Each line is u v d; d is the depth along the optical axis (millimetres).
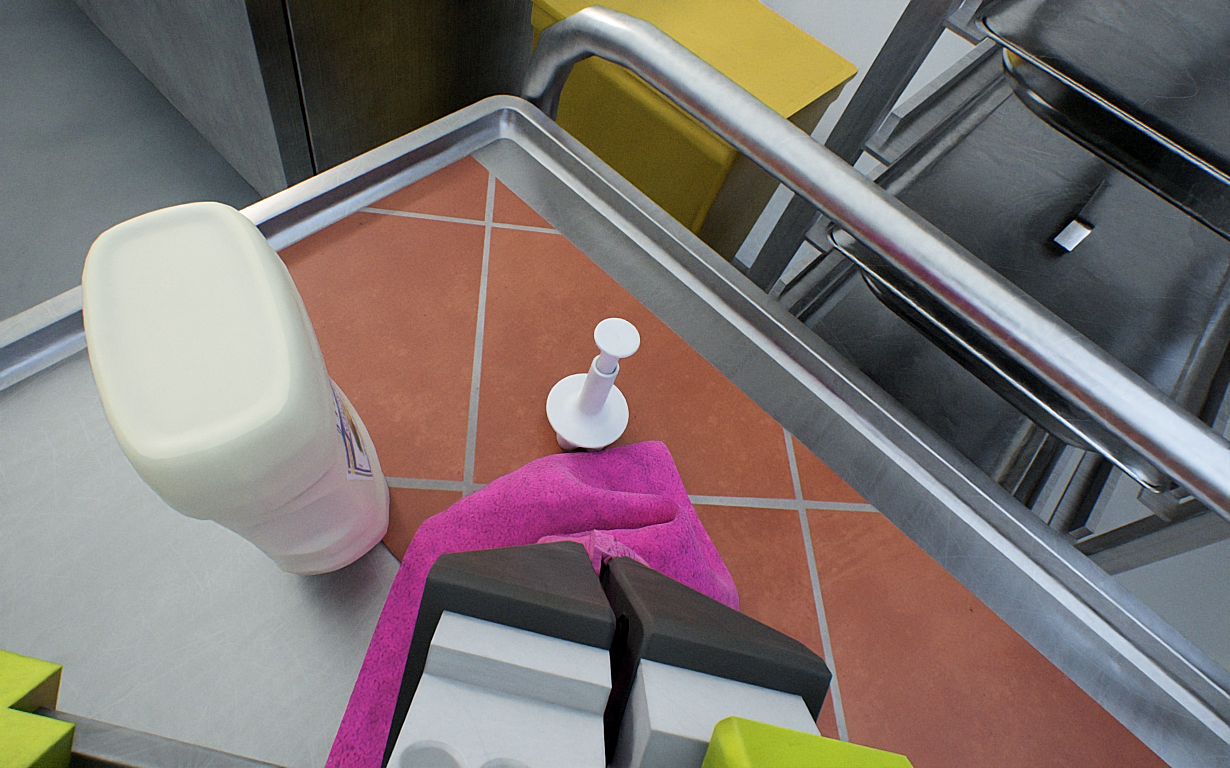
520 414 305
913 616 288
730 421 324
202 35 923
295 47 861
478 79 1161
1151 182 417
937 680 275
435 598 88
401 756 67
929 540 312
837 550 298
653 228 371
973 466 320
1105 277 635
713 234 1061
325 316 314
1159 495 506
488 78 1178
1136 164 416
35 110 1468
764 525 298
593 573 116
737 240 1225
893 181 646
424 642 89
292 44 859
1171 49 461
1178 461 256
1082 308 605
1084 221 636
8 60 1531
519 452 295
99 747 75
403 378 304
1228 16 514
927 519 318
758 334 357
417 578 257
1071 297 610
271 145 967
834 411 342
